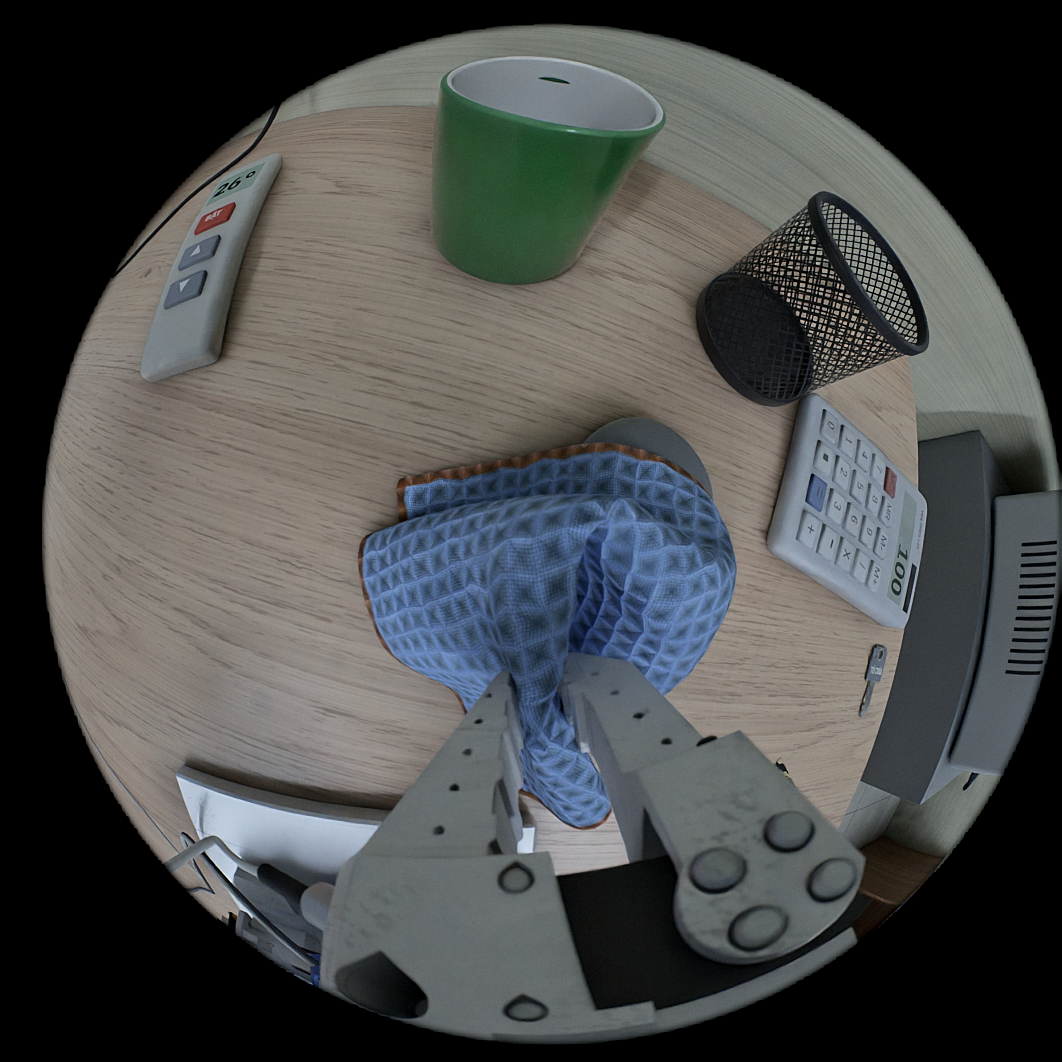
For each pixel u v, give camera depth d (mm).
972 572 304
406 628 127
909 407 256
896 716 359
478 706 89
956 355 235
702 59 86
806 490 196
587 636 134
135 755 110
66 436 98
